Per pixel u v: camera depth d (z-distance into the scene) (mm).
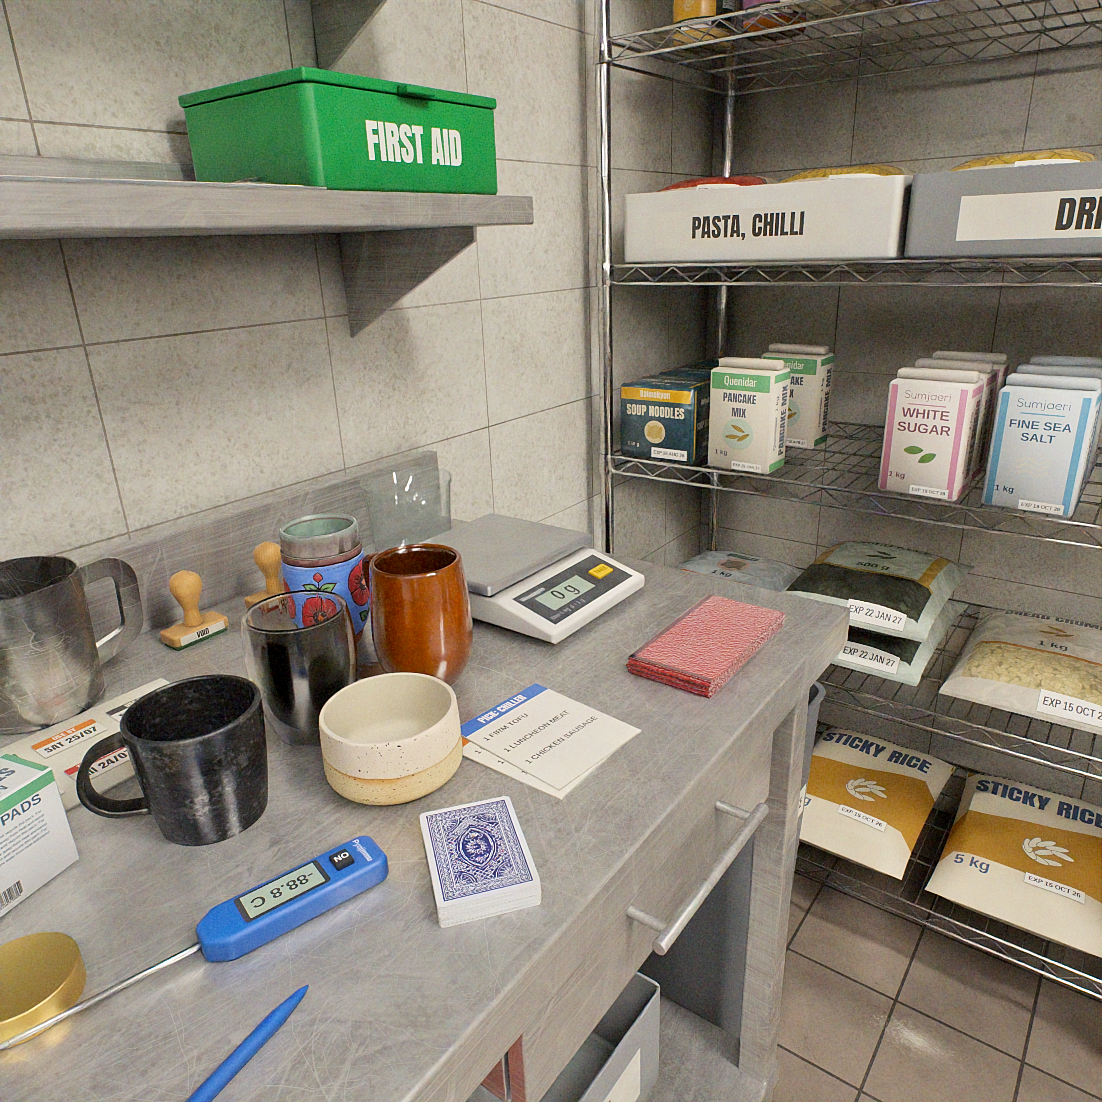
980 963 1506
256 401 979
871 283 1165
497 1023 442
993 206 1061
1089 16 1319
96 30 768
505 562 886
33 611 672
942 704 1820
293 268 985
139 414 869
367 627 872
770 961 1026
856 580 1427
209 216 626
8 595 749
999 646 1346
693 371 1573
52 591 682
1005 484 1151
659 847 577
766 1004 1053
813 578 1454
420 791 582
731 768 667
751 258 1272
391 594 693
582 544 950
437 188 844
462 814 557
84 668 722
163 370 881
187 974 460
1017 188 1040
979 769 1815
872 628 1342
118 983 443
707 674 720
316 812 589
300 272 994
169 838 562
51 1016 431
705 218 1295
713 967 1262
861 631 1422
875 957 1526
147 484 890
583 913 500
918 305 1600
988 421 1284
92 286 808
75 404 816
